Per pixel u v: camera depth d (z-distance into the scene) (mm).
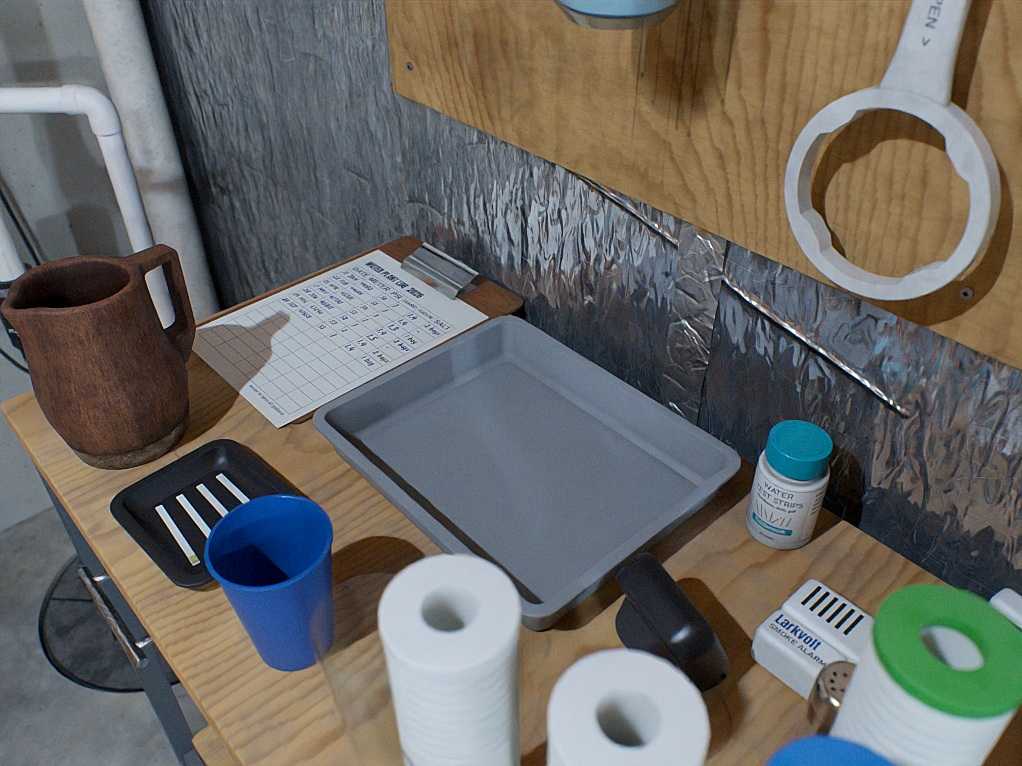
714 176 722
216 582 717
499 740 422
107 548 747
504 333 933
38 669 1598
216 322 1007
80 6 1504
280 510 639
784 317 751
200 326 1002
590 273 923
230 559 628
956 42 507
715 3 652
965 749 372
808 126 592
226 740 610
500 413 873
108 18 1451
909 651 373
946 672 365
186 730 1287
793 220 630
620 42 737
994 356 605
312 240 1419
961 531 712
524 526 755
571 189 889
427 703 390
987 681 361
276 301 1039
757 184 693
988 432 656
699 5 663
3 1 1426
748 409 831
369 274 1084
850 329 707
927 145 578
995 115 538
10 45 1461
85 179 1644
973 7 522
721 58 669
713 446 770
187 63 1502
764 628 631
